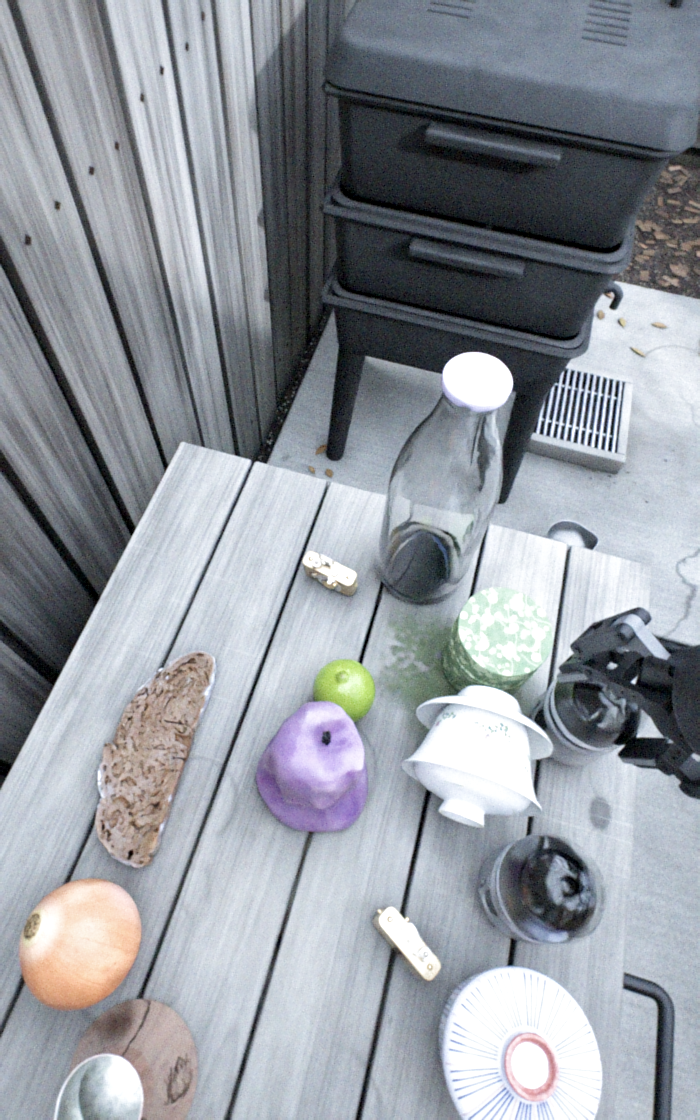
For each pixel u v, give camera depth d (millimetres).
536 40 742
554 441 1398
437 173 826
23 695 744
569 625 636
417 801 554
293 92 1057
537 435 1404
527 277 908
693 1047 938
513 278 887
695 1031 947
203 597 638
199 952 497
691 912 1020
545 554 673
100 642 613
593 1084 404
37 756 562
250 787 555
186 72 723
